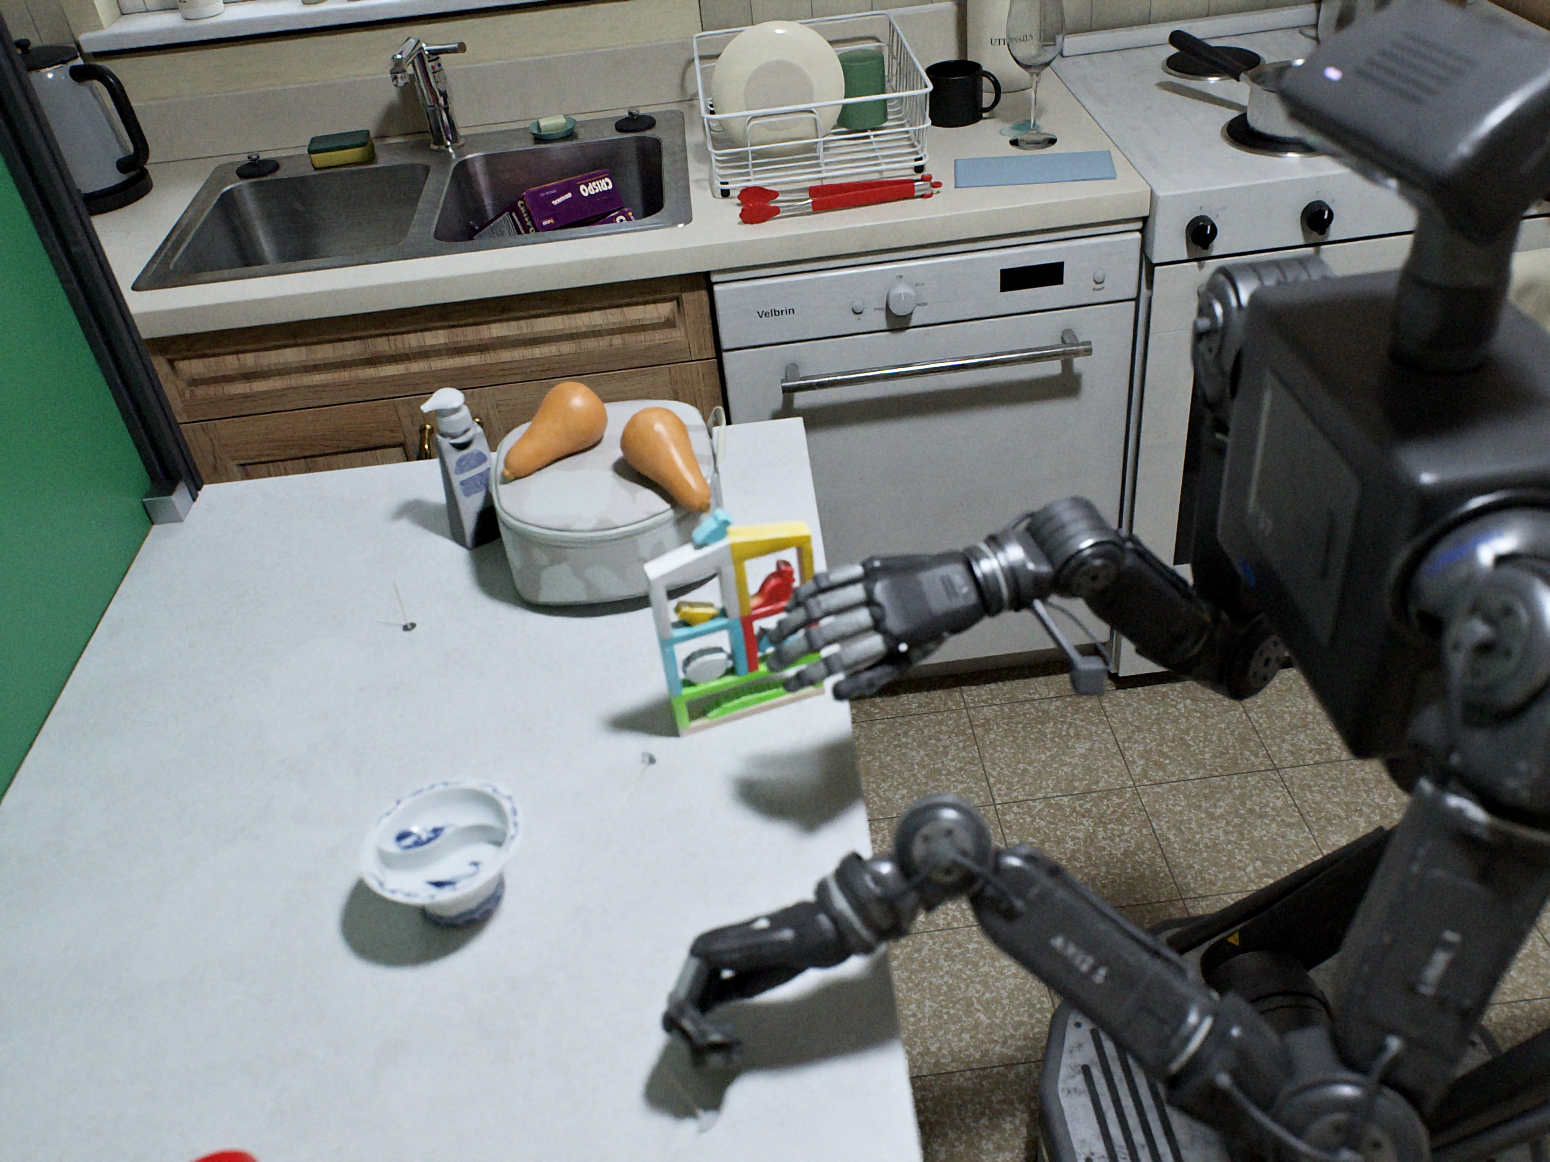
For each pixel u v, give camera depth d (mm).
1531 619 733
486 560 1438
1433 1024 786
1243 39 2240
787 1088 907
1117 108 2037
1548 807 737
